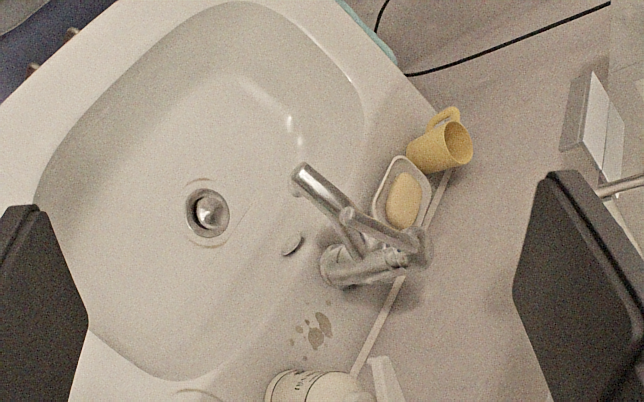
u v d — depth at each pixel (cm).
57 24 133.1
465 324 53.3
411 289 65.5
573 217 7.7
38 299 8.0
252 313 59.0
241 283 66.5
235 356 53.2
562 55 77.1
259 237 71.4
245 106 75.8
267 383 54.3
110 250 60.3
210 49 71.5
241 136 74.7
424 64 127.1
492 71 93.8
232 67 74.7
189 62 70.5
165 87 68.5
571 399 7.5
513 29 100.3
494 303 52.2
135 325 59.2
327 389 47.1
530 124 71.0
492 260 57.4
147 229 63.7
